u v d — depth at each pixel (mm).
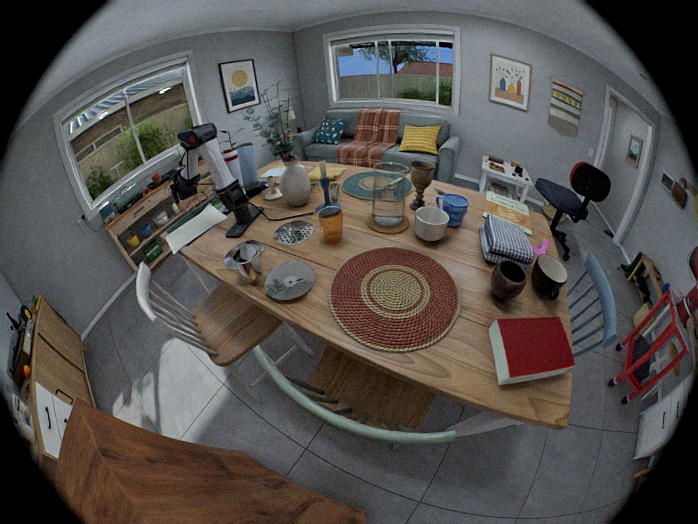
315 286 562
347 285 550
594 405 642
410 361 409
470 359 394
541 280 441
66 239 925
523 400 309
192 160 647
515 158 2106
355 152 2429
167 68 1143
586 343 957
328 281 570
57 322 734
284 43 2106
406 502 626
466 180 2707
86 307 1261
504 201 813
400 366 404
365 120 2548
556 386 304
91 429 148
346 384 666
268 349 1246
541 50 879
